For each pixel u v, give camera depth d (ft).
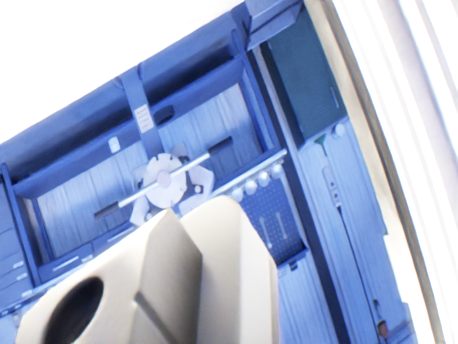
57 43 2.935
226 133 17.214
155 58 14.519
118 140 16.563
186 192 8.920
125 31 3.177
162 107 15.670
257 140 16.935
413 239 2.770
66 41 2.961
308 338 15.489
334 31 3.096
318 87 15.239
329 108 15.061
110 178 17.878
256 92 14.840
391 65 2.527
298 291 15.843
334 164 16.123
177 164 8.289
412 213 2.707
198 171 9.187
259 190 16.510
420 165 2.440
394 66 2.352
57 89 3.464
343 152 16.160
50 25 2.738
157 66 15.105
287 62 15.588
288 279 15.968
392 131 2.744
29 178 16.027
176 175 8.146
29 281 16.084
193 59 15.960
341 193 15.917
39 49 2.903
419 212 2.629
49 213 18.174
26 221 17.786
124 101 16.397
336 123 14.940
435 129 2.156
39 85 3.293
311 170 16.345
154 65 14.934
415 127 2.436
